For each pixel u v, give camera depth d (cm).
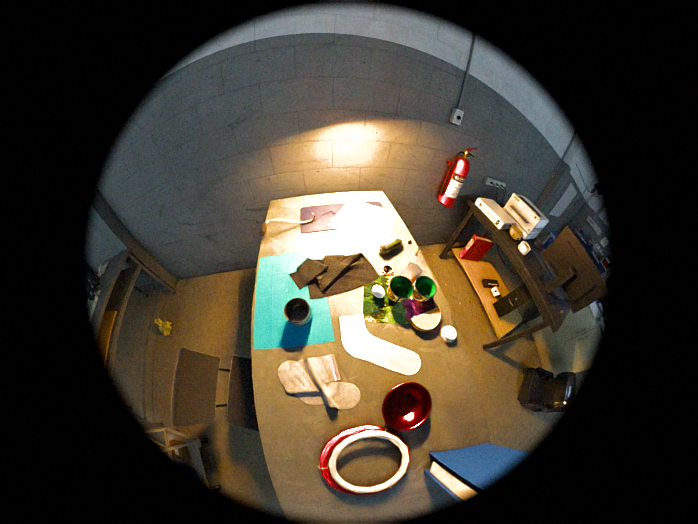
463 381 42.1
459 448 26.2
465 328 134.8
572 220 257.0
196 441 46.2
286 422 34.3
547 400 52.5
